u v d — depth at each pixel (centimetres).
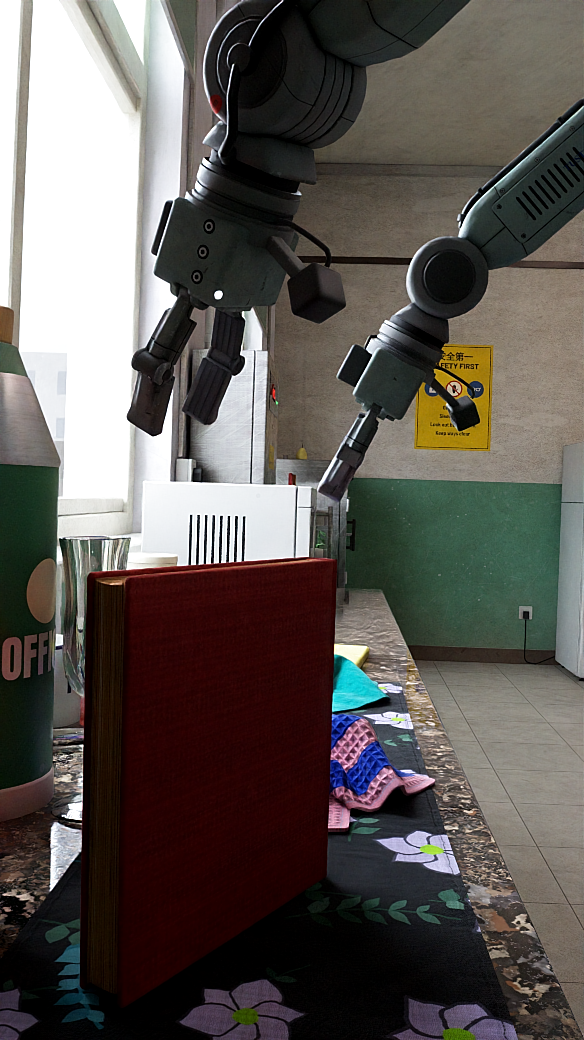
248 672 49.3
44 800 69.1
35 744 68.0
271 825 51.8
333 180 589.6
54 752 83.4
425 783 76.4
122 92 226.3
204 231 51.6
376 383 81.1
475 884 57.3
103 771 42.5
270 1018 41.5
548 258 582.4
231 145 49.2
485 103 487.2
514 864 259.5
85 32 196.0
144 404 56.1
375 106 496.7
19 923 50.0
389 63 445.6
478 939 49.7
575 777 344.6
